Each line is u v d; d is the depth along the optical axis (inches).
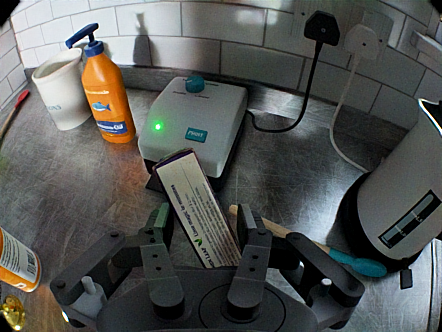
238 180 15.02
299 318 2.87
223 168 13.39
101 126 15.32
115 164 15.40
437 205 7.15
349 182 15.22
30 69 21.43
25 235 11.52
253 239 4.93
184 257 11.99
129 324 2.60
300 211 13.84
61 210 13.00
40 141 16.62
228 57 16.49
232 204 14.01
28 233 11.65
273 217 13.58
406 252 9.72
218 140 12.06
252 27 14.10
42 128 17.62
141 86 20.28
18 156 15.54
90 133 17.15
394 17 9.67
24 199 13.13
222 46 15.87
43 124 17.95
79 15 15.21
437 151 6.72
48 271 10.45
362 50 10.36
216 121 12.28
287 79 16.58
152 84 19.81
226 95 13.40
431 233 8.16
